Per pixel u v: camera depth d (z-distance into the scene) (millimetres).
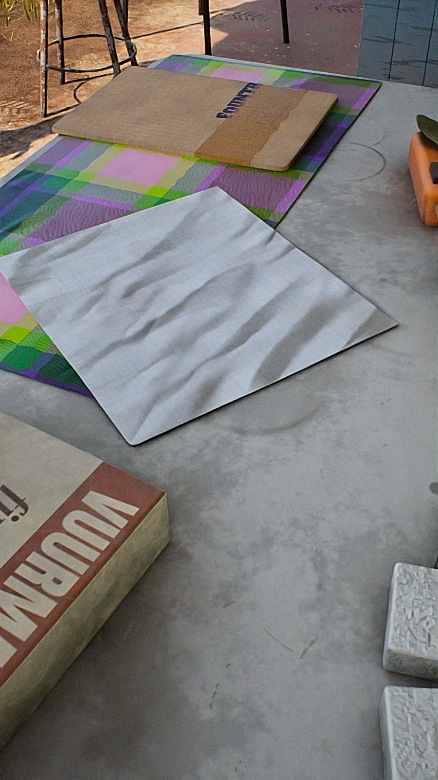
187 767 273
